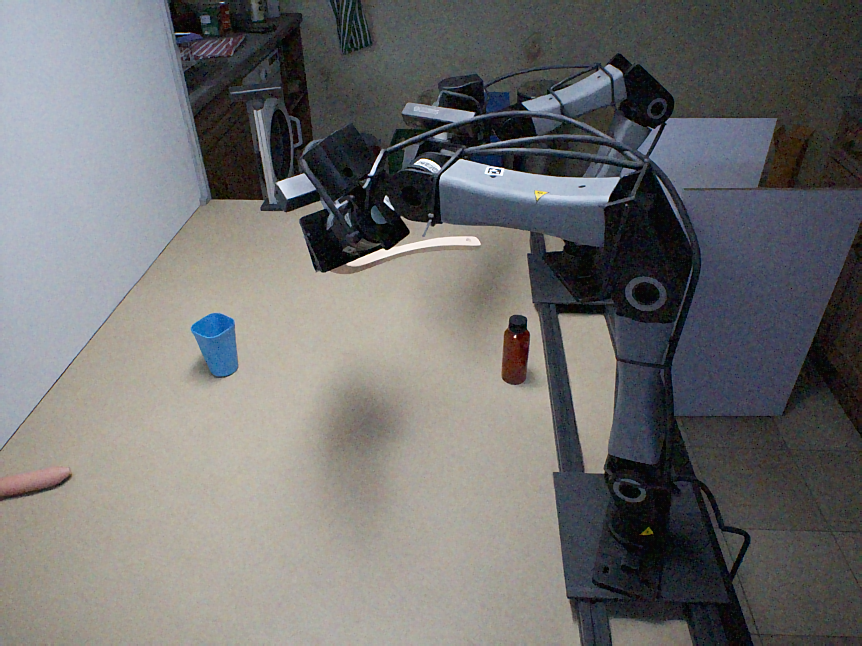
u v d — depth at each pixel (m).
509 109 1.109
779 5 3.169
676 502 0.850
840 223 1.699
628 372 0.654
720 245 1.743
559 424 0.981
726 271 1.791
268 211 1.677
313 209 1.682
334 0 3.231
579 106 1.080
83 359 1.177
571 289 1.263
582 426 1.019
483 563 0.820
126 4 1.319
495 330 1.233
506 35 3.334
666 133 2.158
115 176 1.301
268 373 1.137
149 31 1.418
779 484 1.883
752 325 1.897
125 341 1.220
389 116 3.620
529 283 1.369
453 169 0.645
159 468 0.958
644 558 0.770
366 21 3.301
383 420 1.037
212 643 0.738
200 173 1.682
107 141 1.268
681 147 2.186
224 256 1.484
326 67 3.483
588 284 1.262
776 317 1.879
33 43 1.041
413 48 3.399
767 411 2.099
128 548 0.844
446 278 1.391
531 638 0.739
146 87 1.414
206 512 0.891
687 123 2.137
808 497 1.841
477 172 0.642
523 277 1.390
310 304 1.315
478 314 1.278
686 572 0.765
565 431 0.976
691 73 3.385
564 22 3.280
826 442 2.016
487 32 3.331
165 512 0.892
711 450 1.998
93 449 0.991
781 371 1.999
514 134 1.101
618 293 0.598
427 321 1.260
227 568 0.819
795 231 1.715
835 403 2.161
